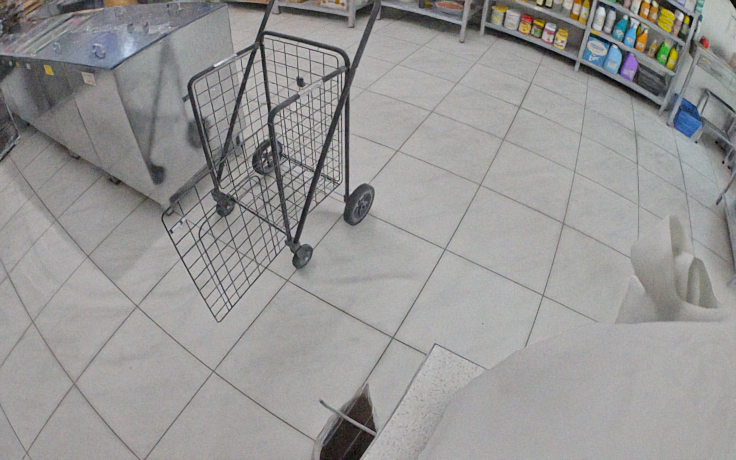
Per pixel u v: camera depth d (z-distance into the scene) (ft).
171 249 5.116
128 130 4.204
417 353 4.321
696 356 0.402
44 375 3.670
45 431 3.175
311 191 4.320
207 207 5.624
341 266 5.043
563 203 5.906
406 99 7.578
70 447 3.144
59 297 4.463
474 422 0.790
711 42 6.354
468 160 6.440
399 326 4.534
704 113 7.960
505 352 4.317
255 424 3.722
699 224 5.798
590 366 0.558
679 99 7.416
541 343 0.758
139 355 4.090
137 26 4.291
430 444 0.980
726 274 4.997
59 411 3.409
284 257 5.103
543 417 0.595
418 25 10.430
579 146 6.970
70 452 3.101
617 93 8.895
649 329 0.501
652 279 0.567
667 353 0.444
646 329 0.506
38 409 3.340
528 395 0.699
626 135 7.485
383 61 8.667
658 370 0.440
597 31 8.086
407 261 5.118
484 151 6.622
